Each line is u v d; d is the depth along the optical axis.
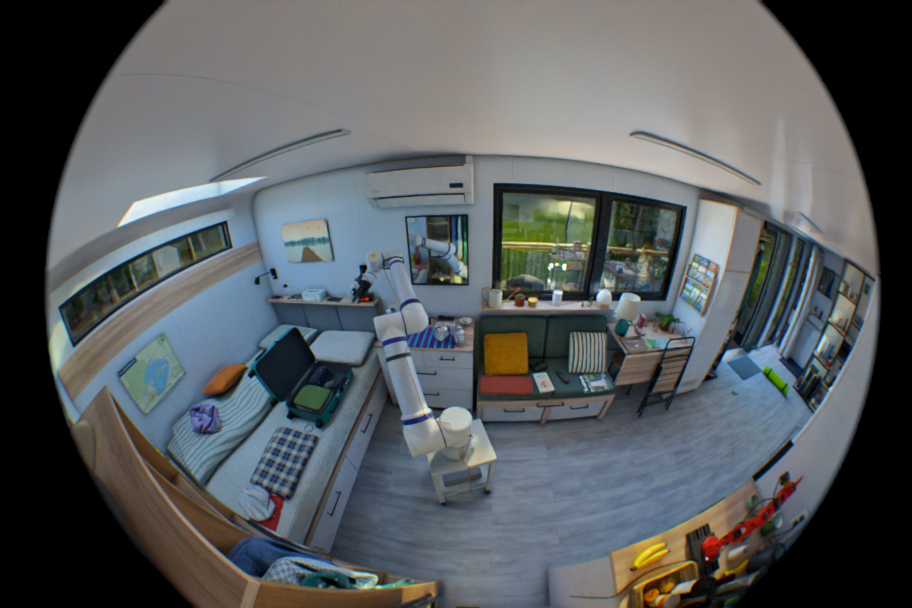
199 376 1.169
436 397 1.998
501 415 1.891
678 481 1.060
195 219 1.105
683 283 1.733
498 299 1.902
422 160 1.601
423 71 0.320
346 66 0.254
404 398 1.061
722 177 0.722
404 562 0.858
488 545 0.990
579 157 1.337
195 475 0.568
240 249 1.713
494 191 1.682
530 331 2.029
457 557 0.915
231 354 1.577
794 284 1.526
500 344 1.953
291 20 0.105
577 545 0.888
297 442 1.114
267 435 1.116
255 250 1.917
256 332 1.938
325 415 1.279
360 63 0.256
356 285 2.075
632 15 0.101
